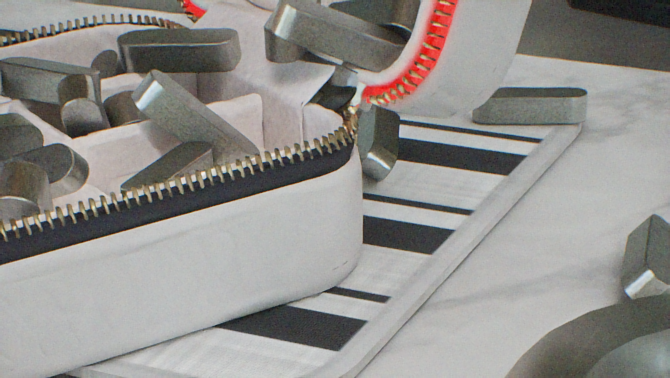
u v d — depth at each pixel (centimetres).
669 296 29.5
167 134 35.3
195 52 36.9
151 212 31.2
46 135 34.8
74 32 39.7
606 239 36.9
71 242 30.6
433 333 33.3
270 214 32.6
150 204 31.2
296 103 35.2
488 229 37.2
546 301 34.4
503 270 35.7
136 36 37.6
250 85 36.5
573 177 39.9
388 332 32.9
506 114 42.0
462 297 34.7
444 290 35.0
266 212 32.5
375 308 33.7
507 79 46.0
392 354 32.6
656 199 38.7
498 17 33.7
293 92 35.4
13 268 30.0
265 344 32.5
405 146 41.2
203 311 32.6
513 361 32.2
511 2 33.7
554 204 38.6
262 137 36.6
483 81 34.3
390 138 39.4
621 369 28.0
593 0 67.3
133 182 32.7
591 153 41.2
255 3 40.5
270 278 33.2
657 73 46.1
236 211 32.1
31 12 52.9
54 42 39.5
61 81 34.3
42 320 30.7
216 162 34.7
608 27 65.9
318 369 31.6
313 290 34.0
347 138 33.3
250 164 32.0
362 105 34.9
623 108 43.8
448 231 36.8
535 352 27.9
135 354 32.4
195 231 31.8
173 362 32.0
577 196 39.0
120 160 34.9
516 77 46.2
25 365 30.9
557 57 63.0
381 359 32.5
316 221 33.3
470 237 36.5
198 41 36.8
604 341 28.2
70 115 34.3
